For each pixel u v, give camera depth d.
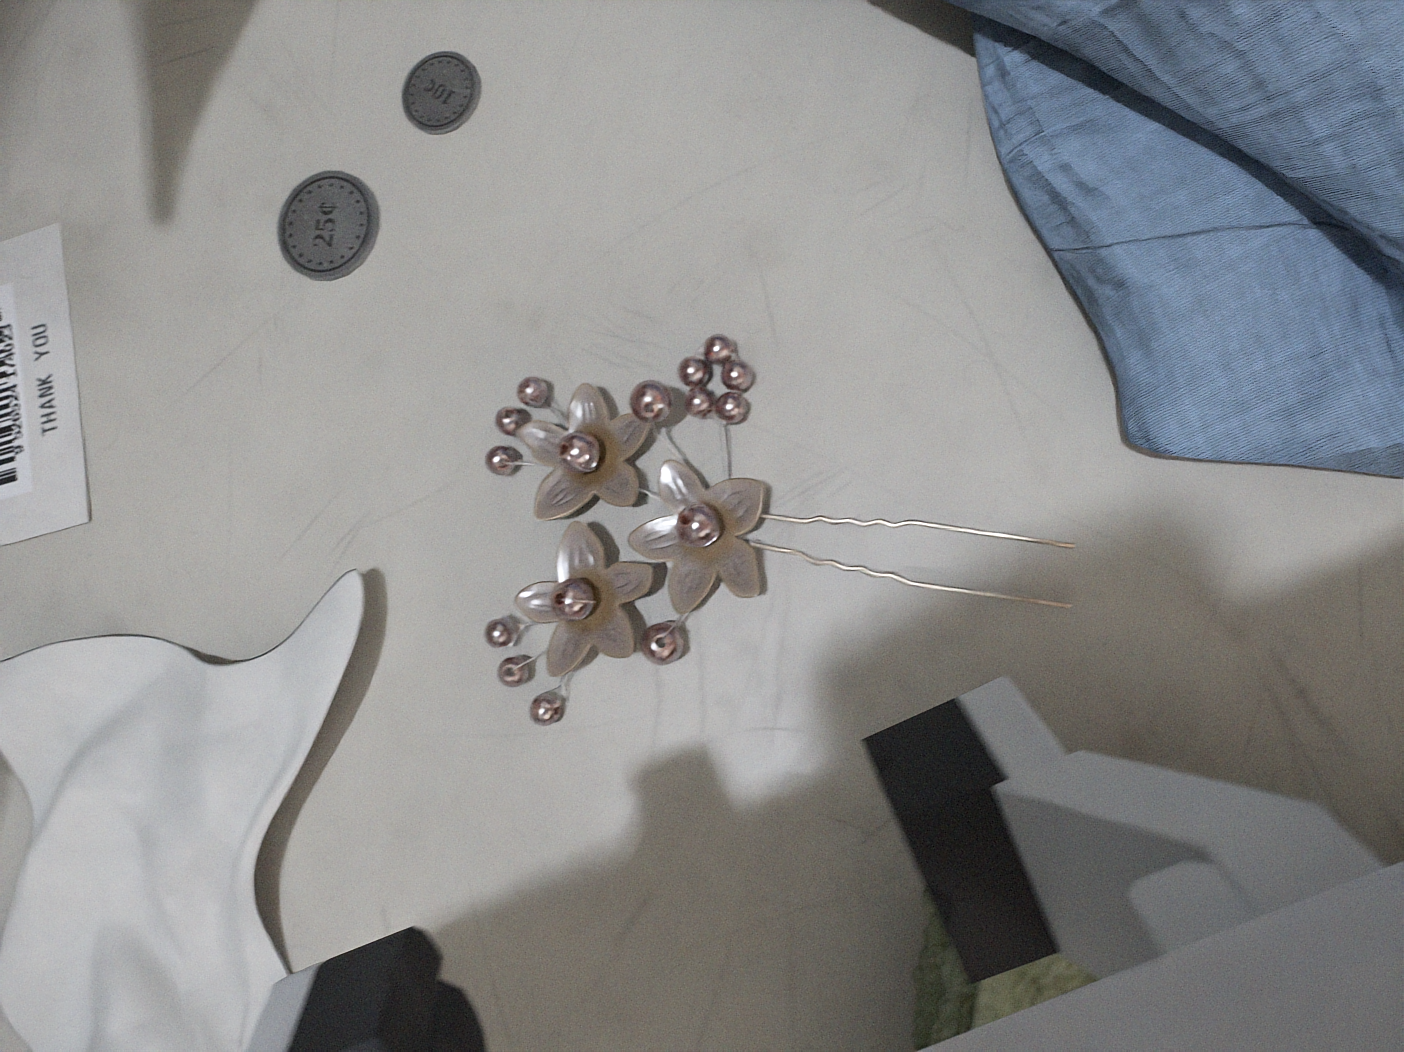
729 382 0.217
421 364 0.241
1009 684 0.103
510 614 0.231
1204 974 0.057
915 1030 0.188
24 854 0.255
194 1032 0.235
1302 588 0.194
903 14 0.221
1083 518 0.204
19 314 0.270
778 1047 0.209
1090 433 0.205
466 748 0.230
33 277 0.270
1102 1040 0.056
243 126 0.259
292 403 0.249
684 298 0.227
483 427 0.236
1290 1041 0.052
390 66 0.250
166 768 0.237
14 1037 0.251
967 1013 0.174
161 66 0.266
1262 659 0.194
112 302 0.264
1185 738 0.196
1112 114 0.195
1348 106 0.161
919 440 0.213
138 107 0.267
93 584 0.257
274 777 0.230
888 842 0.207
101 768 0.238
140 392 0.259
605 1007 0.218
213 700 0.235
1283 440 0.187
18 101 0.277
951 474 0.211
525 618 0.230
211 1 0.265
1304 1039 0.051
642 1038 0.215
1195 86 0.174
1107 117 0.195
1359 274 0.182
